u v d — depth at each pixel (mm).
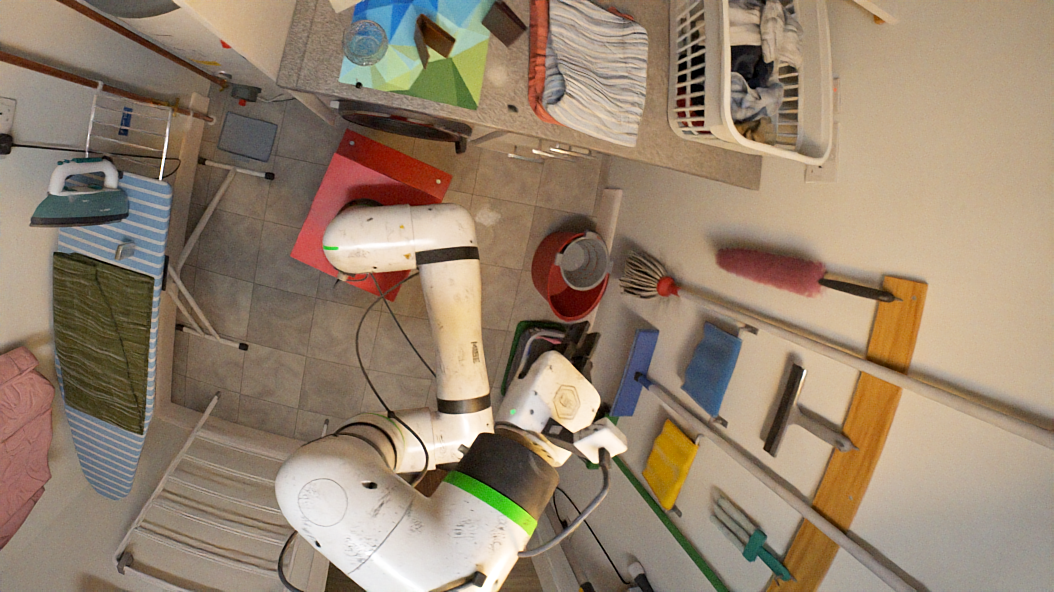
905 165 462
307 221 1005
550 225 1756
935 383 330
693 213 1132
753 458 632
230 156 1760
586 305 1523
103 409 852
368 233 757
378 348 1733
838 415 478
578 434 292
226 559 946
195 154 1732
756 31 686
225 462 1435
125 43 1109
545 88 816
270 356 1728
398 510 272
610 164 1767
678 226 1196
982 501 218
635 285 1244
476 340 708
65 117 914
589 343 437
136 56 1183
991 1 309
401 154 1752
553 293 1741
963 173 354
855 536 351
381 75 868
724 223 980
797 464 520
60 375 877
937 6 400
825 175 650
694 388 860
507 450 318
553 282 1742
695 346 968
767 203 827
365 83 867
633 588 735
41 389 764
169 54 1182
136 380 873
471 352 693
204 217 1493
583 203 1760
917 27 442
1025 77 268
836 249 594
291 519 268
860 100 576
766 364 700
